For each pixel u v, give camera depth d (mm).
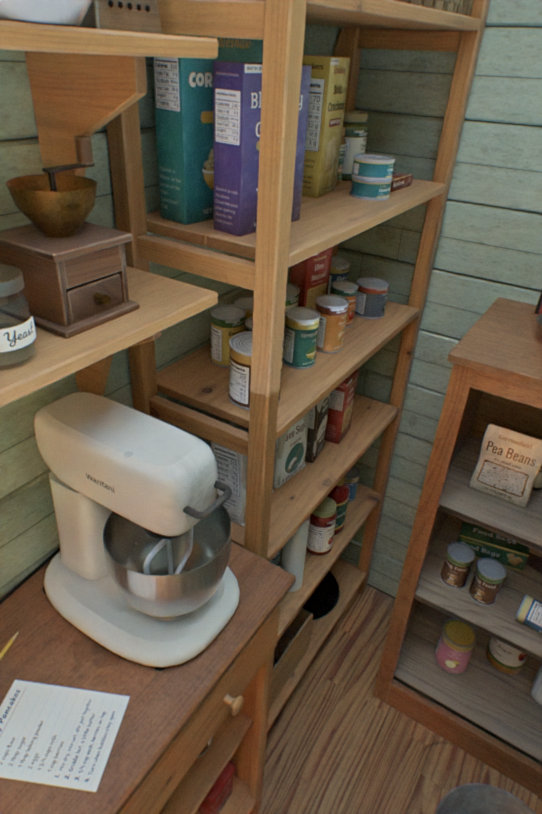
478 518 1390
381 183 1191
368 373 1811
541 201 1357
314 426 1416
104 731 823
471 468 1559
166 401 1130
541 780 1596
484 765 1688
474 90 1337
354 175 1206
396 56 1395
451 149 1360
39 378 638
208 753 1279
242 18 716
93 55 699
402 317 1506
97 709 848
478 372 1193
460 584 1617
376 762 1675
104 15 659
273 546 1222
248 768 1461
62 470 886
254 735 1338
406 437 1837
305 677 1883
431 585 1631
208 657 928
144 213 966
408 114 1448
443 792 1621
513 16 1246
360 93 1473
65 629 960
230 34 732
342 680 1882
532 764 1601
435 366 1678
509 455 1387
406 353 1645
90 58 703
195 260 919
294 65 713
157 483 775
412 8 937
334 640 2006
